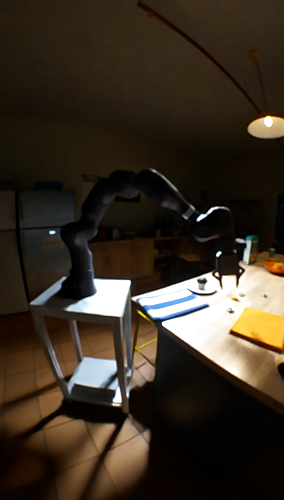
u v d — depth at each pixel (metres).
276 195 3.435
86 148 2.700
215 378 0.430
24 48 0.751
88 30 0.745
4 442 0.425
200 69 1.252
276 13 0.421
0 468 0.291
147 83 1.583
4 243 1.640
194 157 4.335
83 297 0.784
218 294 0.915
